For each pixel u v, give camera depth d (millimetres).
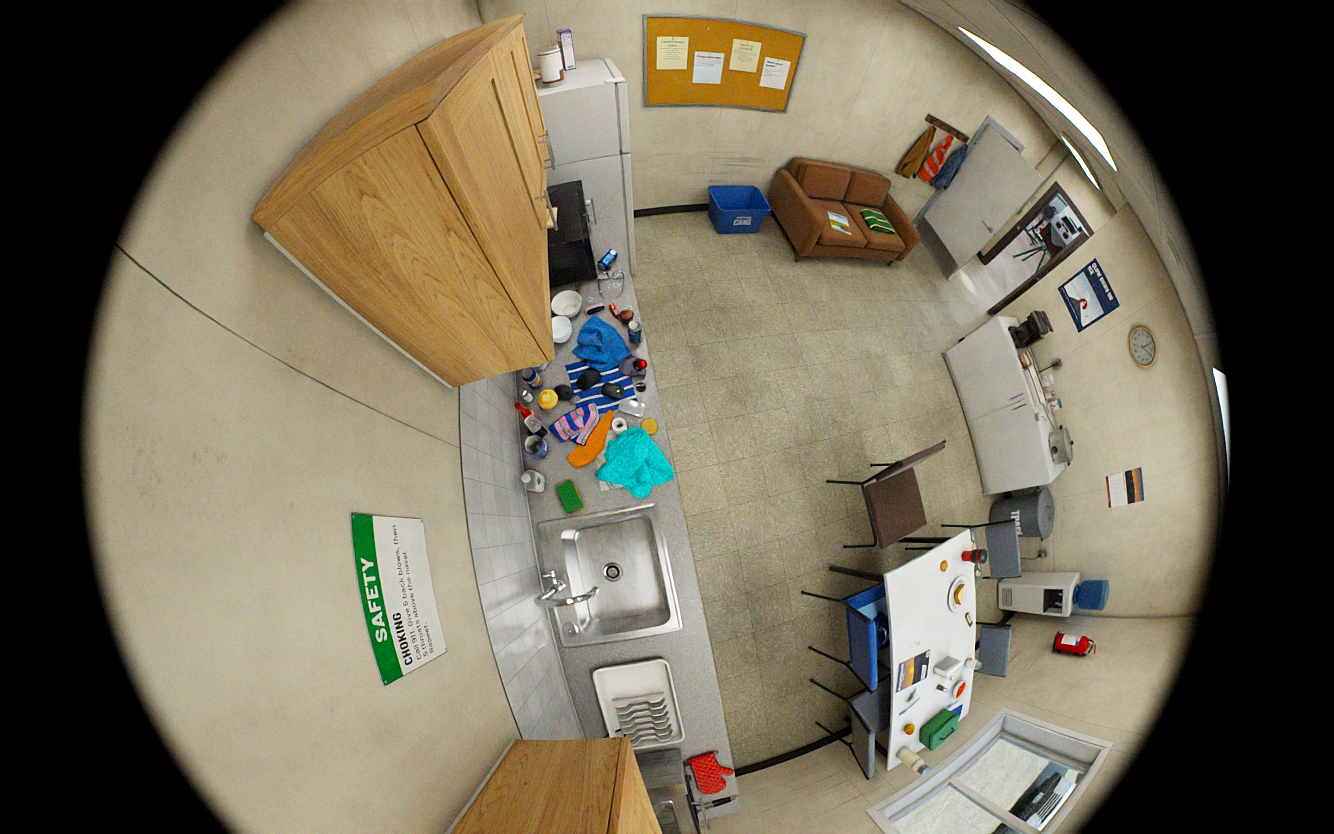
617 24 924
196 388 111
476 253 436
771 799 1278
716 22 928
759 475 2253
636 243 2720
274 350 249
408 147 217
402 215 308
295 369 297
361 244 314
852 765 1318
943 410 2391
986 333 1869
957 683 1166
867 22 632
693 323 2519
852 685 1871
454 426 832
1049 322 1300
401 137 199
